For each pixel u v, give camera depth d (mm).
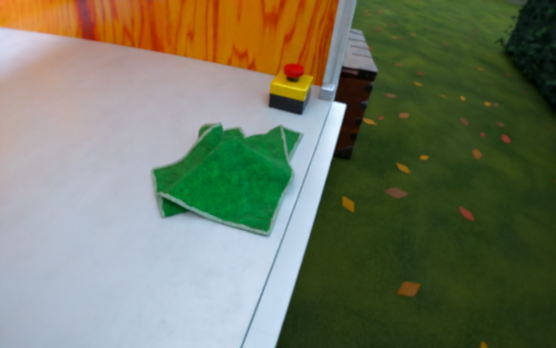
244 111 574
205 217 379
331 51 597
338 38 583
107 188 400
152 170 429
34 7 766
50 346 247
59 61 678
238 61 705
